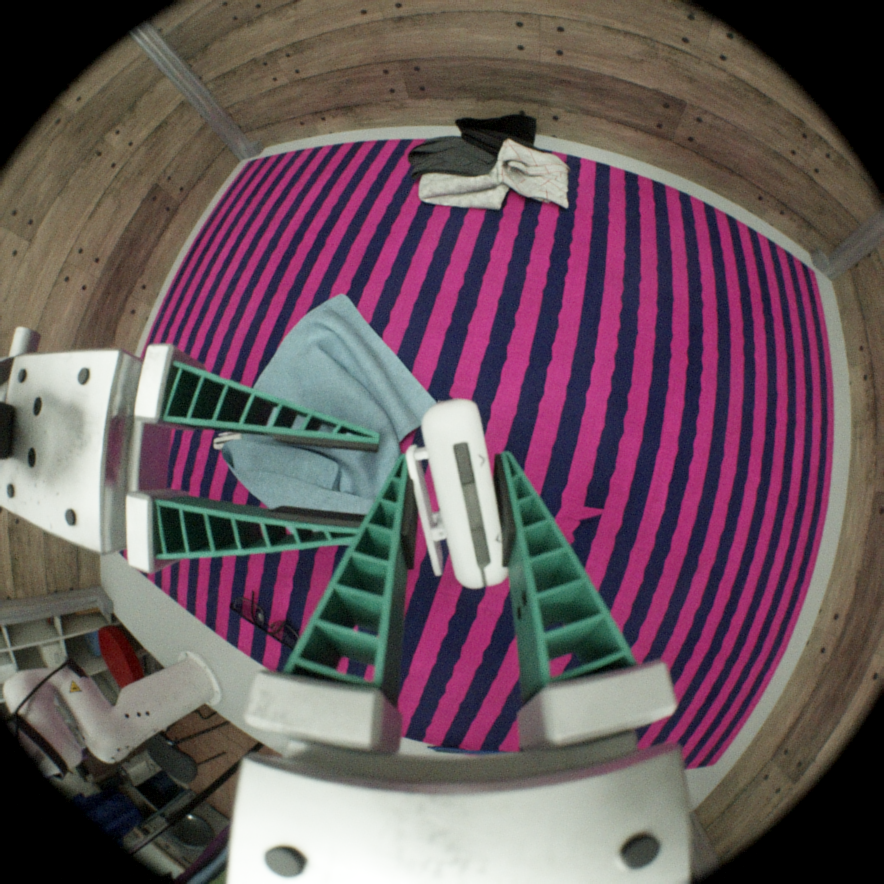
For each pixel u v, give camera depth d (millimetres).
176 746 880
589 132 400
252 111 447
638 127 336
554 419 394
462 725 365
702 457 352
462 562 92
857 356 256
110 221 359
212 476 473
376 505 89
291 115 477
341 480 430
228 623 443
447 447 87
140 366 84
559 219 422
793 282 331
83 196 262
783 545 306
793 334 329
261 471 401
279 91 395
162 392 81
